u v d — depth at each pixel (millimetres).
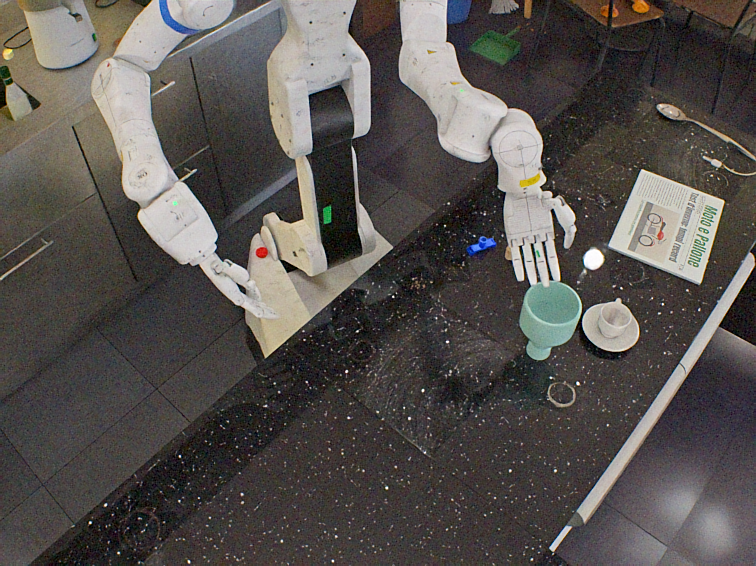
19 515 2030
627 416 1227
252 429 1222
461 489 1147
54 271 2115
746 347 2405
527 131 1027
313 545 1089
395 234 2772
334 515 1121
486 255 1474
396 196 2908
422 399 1258
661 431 2205
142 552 1077
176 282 2629
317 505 1132
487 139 1060
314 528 1107
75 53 1957
